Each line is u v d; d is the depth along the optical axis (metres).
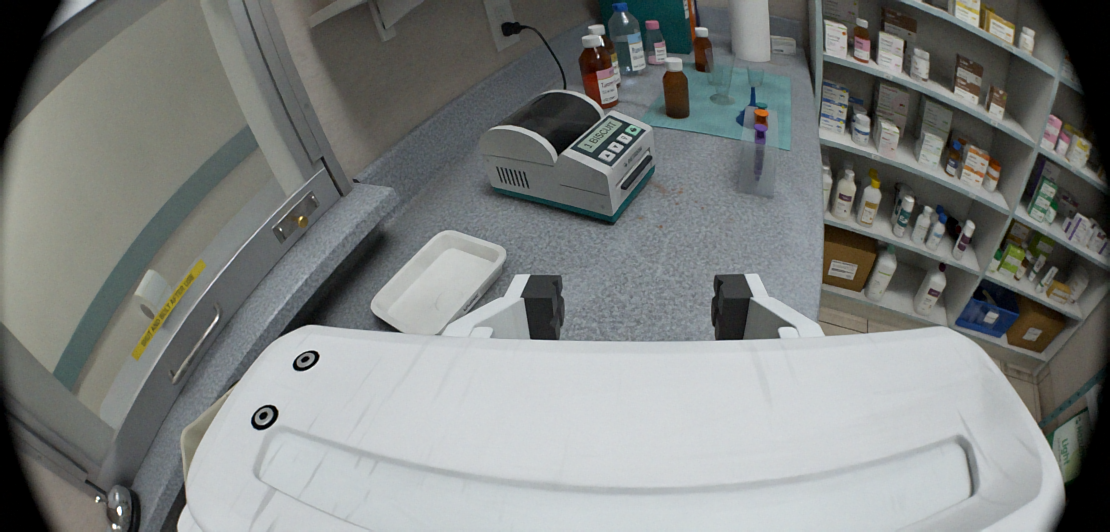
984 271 0.733
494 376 0.080
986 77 0.516
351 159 0.559
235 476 0.054
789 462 0.052
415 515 0.055
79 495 0.149
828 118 0.912
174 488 0.253
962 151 0.720
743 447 0.057
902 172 1.009
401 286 0.502
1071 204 0.382
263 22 0.320
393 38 0.544
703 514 0.050
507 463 0.062
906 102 0.780
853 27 0.741
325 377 0.083
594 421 0.068
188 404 0.320
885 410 0.054
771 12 0.940
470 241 0.513
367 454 0.065
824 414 0.059
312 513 0.050
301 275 0.429
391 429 0.069
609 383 0.076
